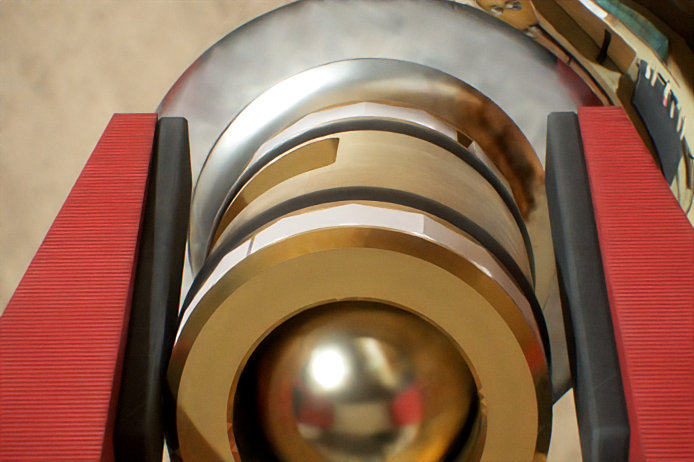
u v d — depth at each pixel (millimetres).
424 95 146
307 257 112
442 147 136
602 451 110
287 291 112
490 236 120
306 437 116
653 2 148
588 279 120
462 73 146
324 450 116
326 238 112
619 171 128
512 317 113
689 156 150
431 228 115
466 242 116
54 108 255
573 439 257
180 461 116
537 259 150
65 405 108
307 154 135
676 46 148
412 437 116
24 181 255
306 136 137
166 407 115
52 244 122
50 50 254
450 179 128
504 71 146
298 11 146
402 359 115
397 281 112
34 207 256
